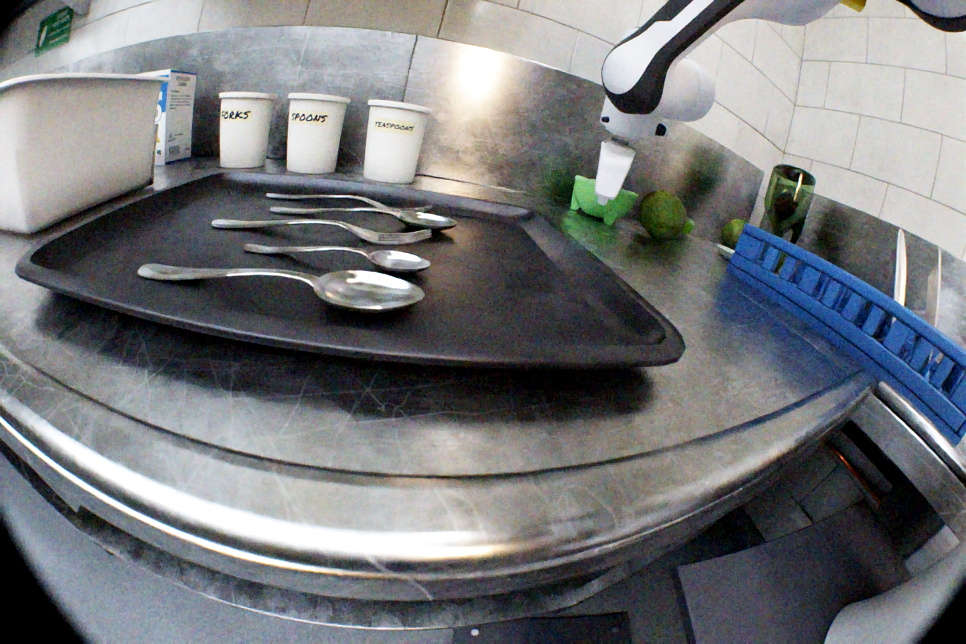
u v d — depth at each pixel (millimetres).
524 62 585
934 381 128
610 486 77
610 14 574
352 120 568
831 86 593
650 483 78
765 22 609
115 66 299
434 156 639
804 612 75
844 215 610
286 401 95
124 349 75
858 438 449
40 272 50
